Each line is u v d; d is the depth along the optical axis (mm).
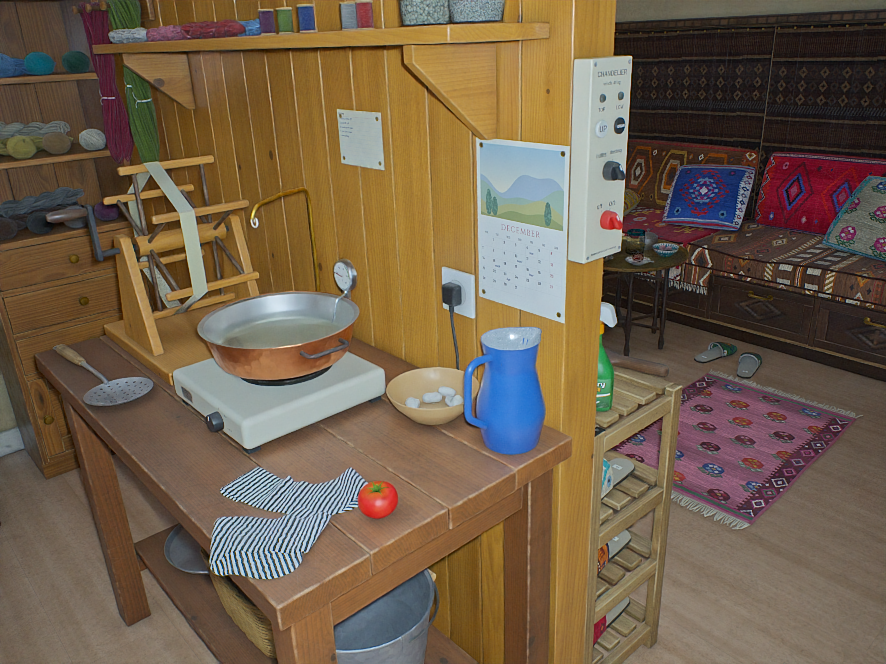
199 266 1512
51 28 2506
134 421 1355
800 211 3569
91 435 1724
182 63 1940
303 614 926
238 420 1207
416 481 1137
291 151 1684
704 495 2365
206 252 2228
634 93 4274
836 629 1831
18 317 2373
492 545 1521
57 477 2620
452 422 1307
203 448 1255
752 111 3787
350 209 1568
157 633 1903
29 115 2530
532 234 1187
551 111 1089
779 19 3547
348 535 1021
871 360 3040
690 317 3695
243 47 1319
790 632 1828
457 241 1333
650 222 3957
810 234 3585
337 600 1027
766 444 2638
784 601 1927
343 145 1519
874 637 1803
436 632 1609
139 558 1912
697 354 3400
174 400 1430
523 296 1243
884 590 1950
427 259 1415
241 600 1504
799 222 3580
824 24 3425
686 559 2093
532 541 1294
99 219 2572
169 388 1481
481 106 1142
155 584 2078
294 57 1566
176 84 1944
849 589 1959
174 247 1602
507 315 1288
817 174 3524
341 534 1022
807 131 3612
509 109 1150
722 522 2243
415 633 1300
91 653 1848
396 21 1290
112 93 2271
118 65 2340
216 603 1718
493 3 989
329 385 1307
